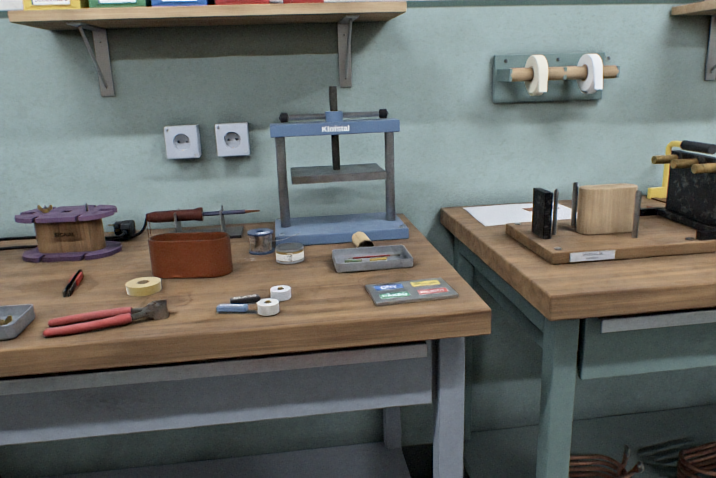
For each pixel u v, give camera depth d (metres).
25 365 0.870
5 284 1.144
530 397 1.825
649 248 1.135
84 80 1.427
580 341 1.076
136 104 1.457
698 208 1.233
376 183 1.588
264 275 1.146
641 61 1.599
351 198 1.590
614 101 1.618
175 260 1.132
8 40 1.383
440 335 0.948
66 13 1.187
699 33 1.600
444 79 1.542
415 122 1.560
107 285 1.119
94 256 1.287
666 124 1.655
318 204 1.582
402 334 0.938
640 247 1.132
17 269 1.235
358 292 1.040
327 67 1.495
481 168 1.617
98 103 1.445
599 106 1.616
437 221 1.639
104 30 1.399
